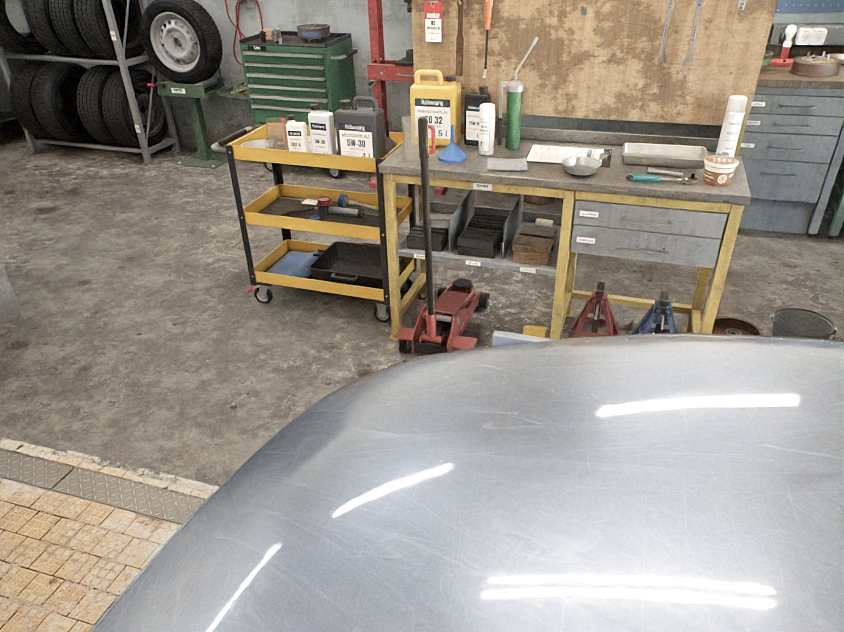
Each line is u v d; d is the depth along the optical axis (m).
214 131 5.682
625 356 0.852
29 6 4.891
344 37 4.743
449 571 0.573
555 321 2.797
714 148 2.700
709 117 2.599
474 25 2.702
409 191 3.240
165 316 3.359
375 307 3.223
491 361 0.906
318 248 3.585
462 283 3.293
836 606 0.494
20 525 2.225
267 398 2.764
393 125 5.129
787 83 3.557
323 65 4.574
